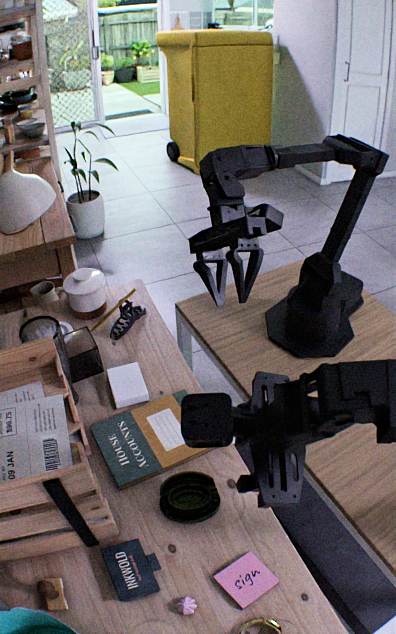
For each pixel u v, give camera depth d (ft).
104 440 2.559
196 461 2.503
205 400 1.296
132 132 15.767
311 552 3.375
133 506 2.257
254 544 2.059
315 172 11.651
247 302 3.513
